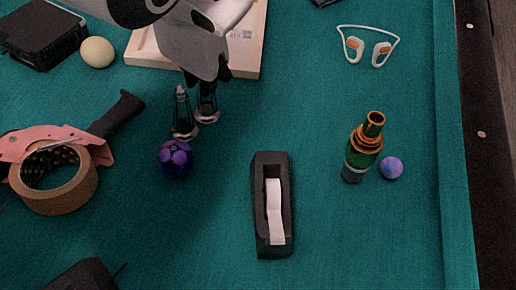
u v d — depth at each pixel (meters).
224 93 0.802
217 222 0.644
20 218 0.625
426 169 0.736
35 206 0.606
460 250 0.608
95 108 0.754
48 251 0.600
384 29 0.955
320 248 0.633
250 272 0.603
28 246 0.603
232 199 0.669
